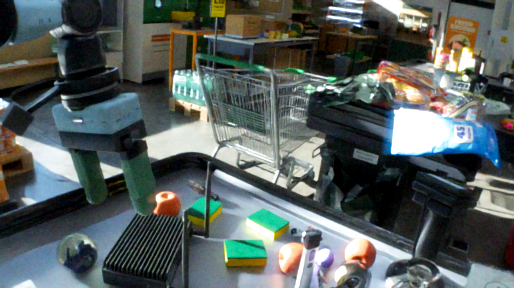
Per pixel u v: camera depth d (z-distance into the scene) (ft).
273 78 5.839
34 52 14.829
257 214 2.761
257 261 2.308
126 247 2.125
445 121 4.813
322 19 35.434
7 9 0.840
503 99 11.011
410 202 6.637
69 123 1.228
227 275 2.214
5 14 0.840
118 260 2.010
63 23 1.059
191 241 2.497
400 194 5.845
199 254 2.376
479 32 20.096
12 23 0.864
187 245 1.846
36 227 2.457
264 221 2.681
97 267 2.128
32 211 2.423
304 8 32.289
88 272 2.074
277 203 3.076
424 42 30.583
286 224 2.676
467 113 5.858
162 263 2.033
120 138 1.210
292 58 17.783
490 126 4.861
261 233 2.667
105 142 1.175
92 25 1.128
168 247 2.227
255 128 7.023
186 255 1.866
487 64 18.908
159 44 17.708
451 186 1.757
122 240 2.183
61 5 1.036
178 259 2.218
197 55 6.712
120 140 1.184
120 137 1.183
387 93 5.948
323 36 33.787
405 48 30.137
